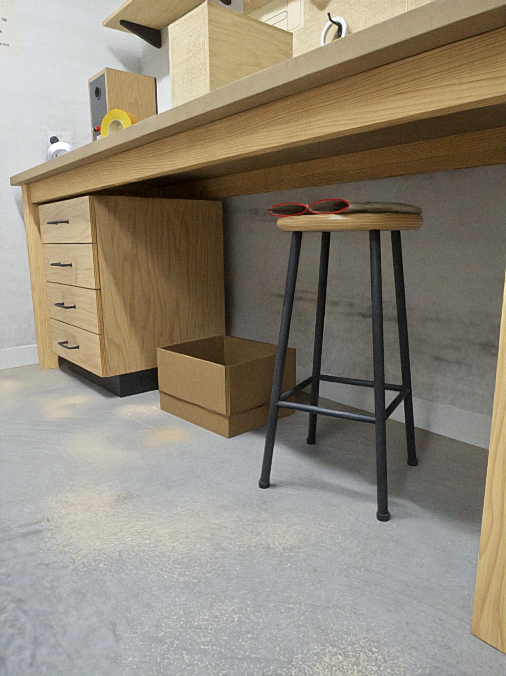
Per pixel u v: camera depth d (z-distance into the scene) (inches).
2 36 80.01
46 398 70.94
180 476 46.91
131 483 45.65
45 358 86.64
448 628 27.99
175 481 45.94
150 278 71.04
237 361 70.33
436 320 54.74
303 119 32.77
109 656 26.43
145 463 49.75
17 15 80.98
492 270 49.15
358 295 62.74
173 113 41.11
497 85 23.07
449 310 53.37
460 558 34.17
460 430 53.81
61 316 78.48
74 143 90.20
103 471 48.11
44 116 86.16
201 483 45.50
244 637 27.64
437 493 43.01
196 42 44.80
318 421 60.57
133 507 41.41
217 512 40.59
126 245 67.88
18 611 29.74
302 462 49.50
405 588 31.33
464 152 46.20
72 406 67.34
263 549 35.61
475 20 21.91
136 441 55.27
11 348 87.96
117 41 92.45
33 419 62.53
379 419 38.36
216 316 79.80
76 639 27.59
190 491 44.06
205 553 35.24
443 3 22.46
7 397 71.61
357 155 55.67
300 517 39.67
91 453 52.16
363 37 26.01
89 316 68.99
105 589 31.64
